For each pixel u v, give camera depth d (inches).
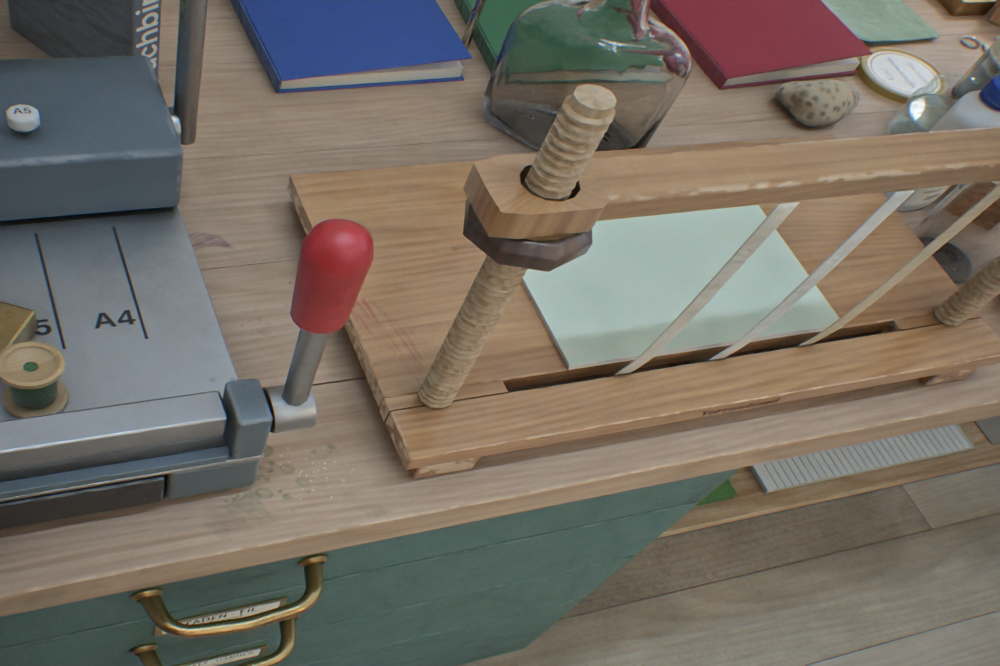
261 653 39.89
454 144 35.42
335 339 29.64
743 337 28.54
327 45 35.84
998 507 73.35
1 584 23.73
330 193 30.72
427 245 30.30
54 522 24.83
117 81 27.33
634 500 35.99
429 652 49.39
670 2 41.93
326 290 19.14
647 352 27.55
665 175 20.72
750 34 41.43
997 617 67.94
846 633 64.95
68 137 25.84
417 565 35.44
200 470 24.35
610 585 63.55
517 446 27.29
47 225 27.26
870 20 45.02
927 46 45.23
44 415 22.24
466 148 35.43
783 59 40.82
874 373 30.96
